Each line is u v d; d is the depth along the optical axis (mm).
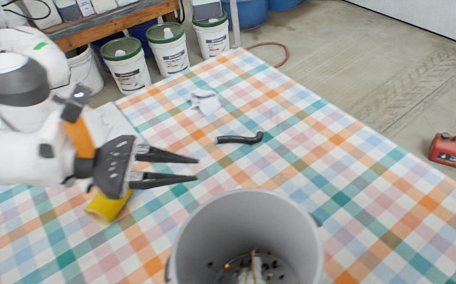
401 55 2975
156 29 2788
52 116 508
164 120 1248
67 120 473
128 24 2678
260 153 1107
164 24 2840
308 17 3570
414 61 2900
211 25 2800
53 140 487
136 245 900
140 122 1247
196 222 685
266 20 3549
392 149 1087
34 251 904
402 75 2770
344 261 838
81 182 1062
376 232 888
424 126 2346
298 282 799
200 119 1241
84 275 850
